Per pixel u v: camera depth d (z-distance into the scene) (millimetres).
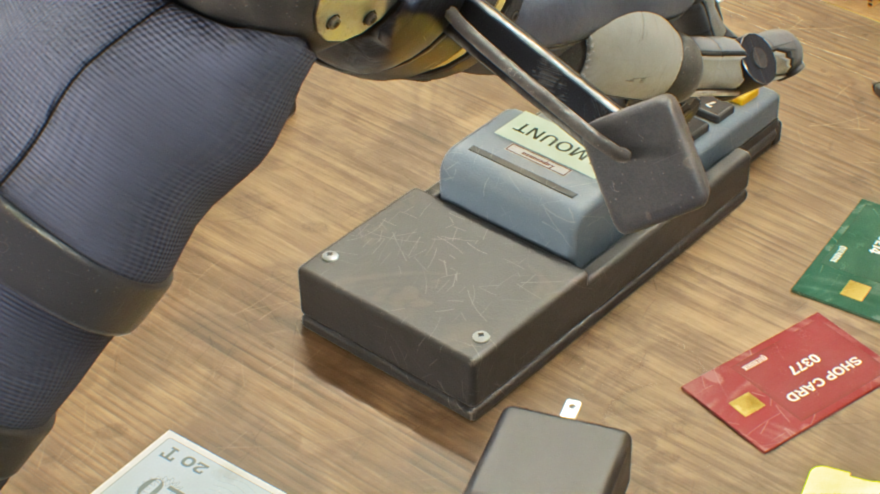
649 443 849
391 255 900
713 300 926
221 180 446
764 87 1002
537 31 524
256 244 968
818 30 1118
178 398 879
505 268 890
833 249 952
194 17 425
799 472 833
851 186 997
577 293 887
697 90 588
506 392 872
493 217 920
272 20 426
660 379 882
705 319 915
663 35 561
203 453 847
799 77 1079
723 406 865
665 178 426
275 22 427
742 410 862
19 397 445
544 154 922
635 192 427
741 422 856
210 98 427
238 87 428
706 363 890
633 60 554
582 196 896
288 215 987
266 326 918
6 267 427
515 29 463
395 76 494
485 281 883
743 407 863
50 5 427
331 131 1045
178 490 830
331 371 891
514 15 507
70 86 420
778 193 993
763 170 1009
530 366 881
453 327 858
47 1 428
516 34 462
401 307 870
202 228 979
